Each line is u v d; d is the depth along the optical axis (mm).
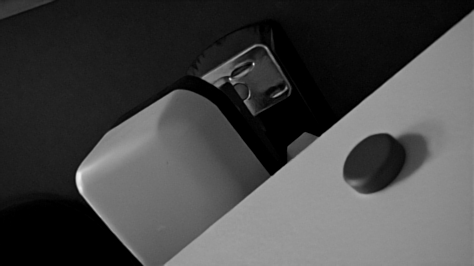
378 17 133
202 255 58
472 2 124
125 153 85
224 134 89
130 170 85
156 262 96
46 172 203
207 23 151
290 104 139
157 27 158
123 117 104
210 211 85
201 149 82
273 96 139
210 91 94
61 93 183
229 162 86
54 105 186
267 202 54
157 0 154
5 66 187
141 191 87
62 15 168
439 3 127
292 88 136
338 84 145
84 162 92
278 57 135
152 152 82
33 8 172
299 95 137
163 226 90
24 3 174
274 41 135
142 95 171
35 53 179
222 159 85
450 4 126
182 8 152
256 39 136
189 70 150
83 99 180
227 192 84
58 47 174
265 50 134
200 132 83
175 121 81
